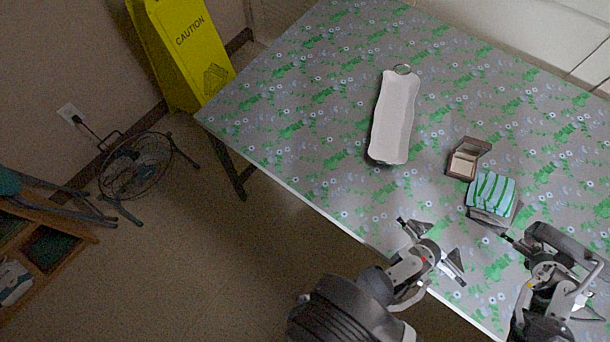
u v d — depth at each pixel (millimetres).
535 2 1012
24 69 1170
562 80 1040
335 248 1569
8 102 1188
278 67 1059
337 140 943
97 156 1664
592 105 998
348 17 1158
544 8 1009
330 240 1585
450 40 1112
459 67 1061
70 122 1431
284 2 1715
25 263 1459
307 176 894
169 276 1511
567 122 972
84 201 1666
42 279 1430
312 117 977
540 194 874
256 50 2108
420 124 967
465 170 881
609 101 1072
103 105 1525
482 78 1042
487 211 837
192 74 1395
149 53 1409
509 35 1133
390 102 994
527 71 1055
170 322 1429
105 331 1414
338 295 343
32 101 1255
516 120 974
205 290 1486
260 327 1422
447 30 1132
